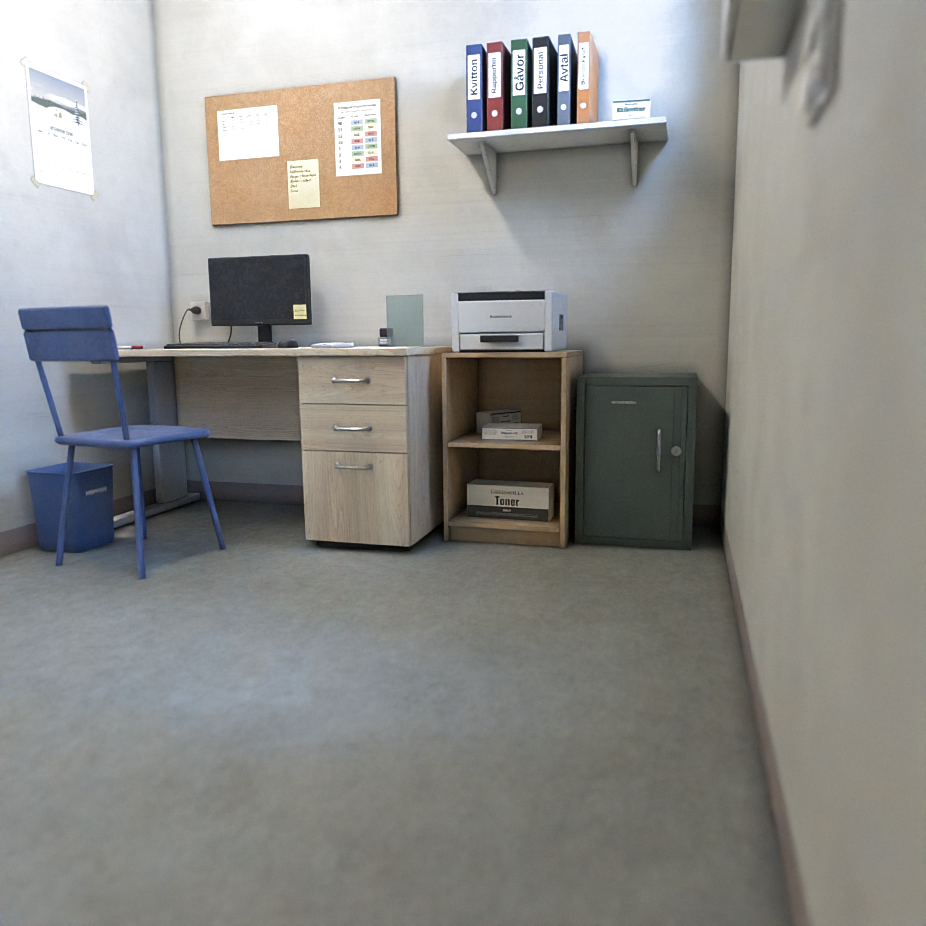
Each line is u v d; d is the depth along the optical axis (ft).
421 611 7.064
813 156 3.466
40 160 9.277
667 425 8.847
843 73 2.831
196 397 11.312
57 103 9.492
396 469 8.781
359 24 10.334
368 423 8.786
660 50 9.386
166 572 8.320
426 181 10.424
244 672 5.790
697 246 9.626
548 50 8.950
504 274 10.336
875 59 2.338
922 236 1.815
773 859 3.657
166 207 11.553
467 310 9.000
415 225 10.561
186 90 11.167
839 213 2.827
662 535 9.060
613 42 9.516
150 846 3.791
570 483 9.425
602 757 4.572
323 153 10.697
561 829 3.902
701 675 5.670
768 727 4.320
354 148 10.563
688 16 9.243
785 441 4.080
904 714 1.822
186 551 9.148
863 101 2.486
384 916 3.319
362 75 10.432
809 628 3.150
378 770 4.455
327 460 9.000
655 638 6.379
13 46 8.846
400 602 7.311
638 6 9.374
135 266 10.975
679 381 8.734
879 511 2.121
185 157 11.339
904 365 1.929
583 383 9.031
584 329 10.164
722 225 9.509
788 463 3.938
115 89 10.456
